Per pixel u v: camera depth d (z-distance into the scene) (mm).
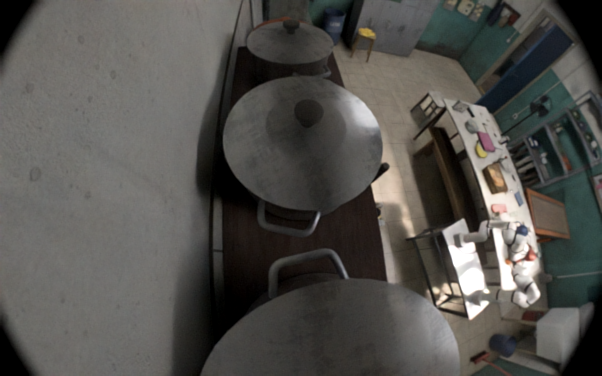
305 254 176
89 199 78
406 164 2251
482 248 1503
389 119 2472
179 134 192
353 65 2818
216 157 308
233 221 314
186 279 183
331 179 219
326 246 311
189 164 218
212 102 305
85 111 72
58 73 51
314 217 231
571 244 1447
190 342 160
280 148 221
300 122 212
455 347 128
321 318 134
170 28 147
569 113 1271
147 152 135
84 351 52
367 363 116
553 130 1638
